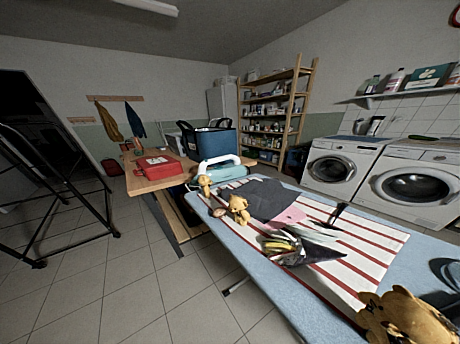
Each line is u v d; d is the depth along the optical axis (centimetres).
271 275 25.3
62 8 134.6
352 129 182.7
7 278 101.7
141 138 290.4
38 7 132.0
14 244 131.2
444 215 112.3
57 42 188.6
